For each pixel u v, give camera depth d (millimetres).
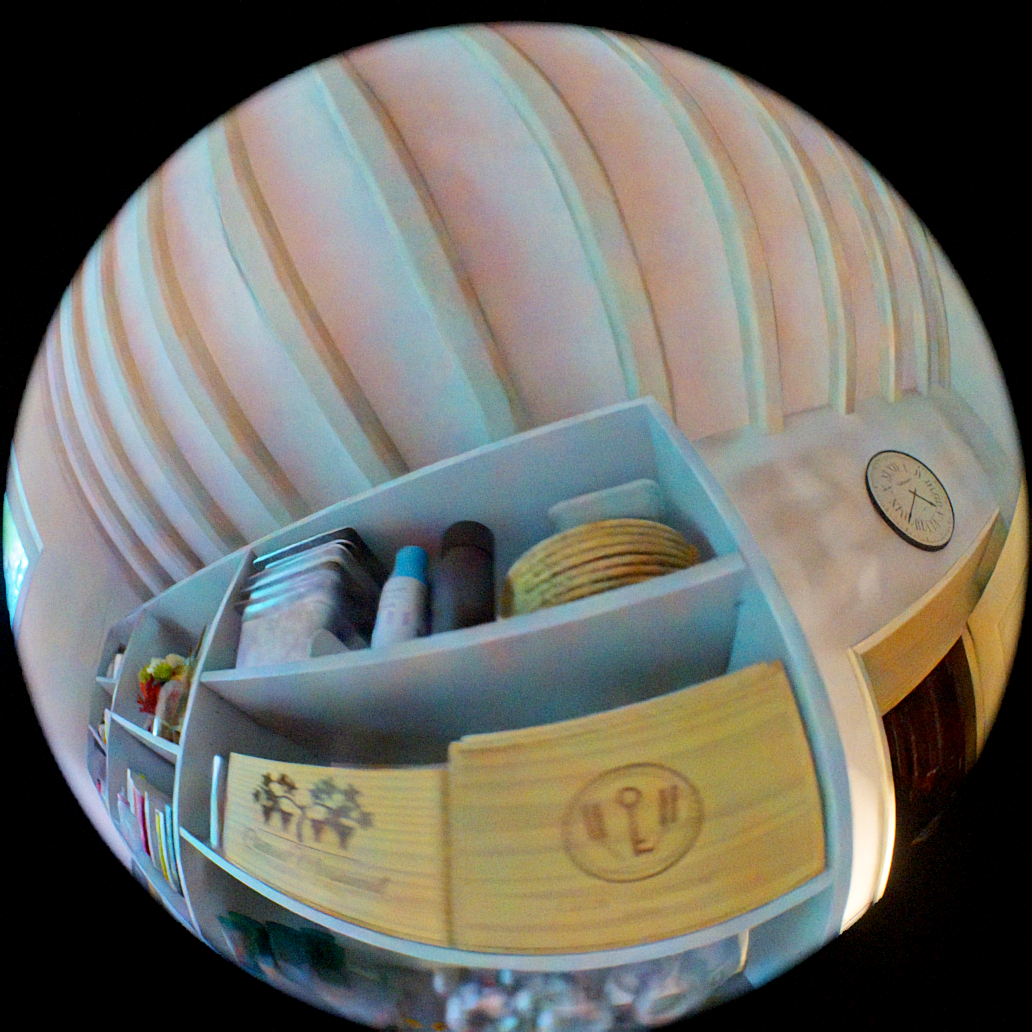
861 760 318
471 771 260
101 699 706
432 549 684
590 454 572
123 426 757
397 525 644
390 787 266
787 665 232
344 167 460
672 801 196
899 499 559
